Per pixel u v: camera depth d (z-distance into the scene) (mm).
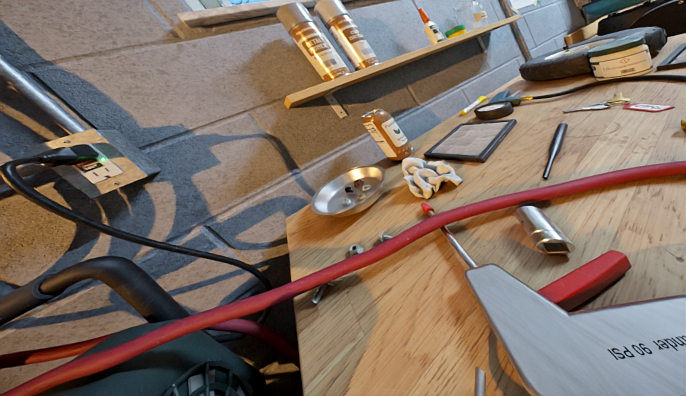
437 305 144
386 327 143
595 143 239
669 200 149
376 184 340
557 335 97
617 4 845
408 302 153
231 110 370
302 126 424
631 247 132
